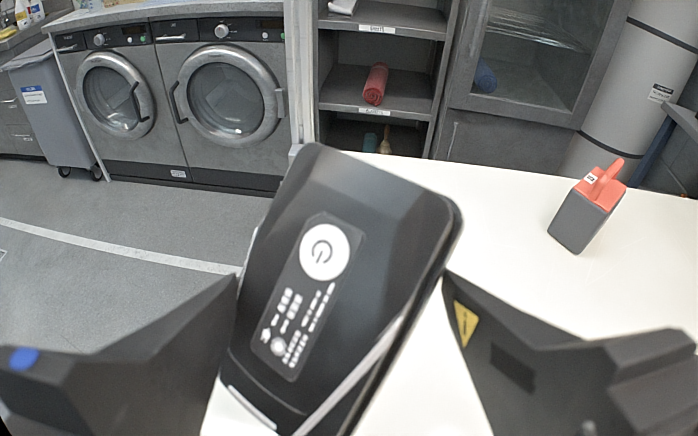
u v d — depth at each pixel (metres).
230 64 1.124
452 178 0.510
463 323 0.106
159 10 0.970
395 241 0.100
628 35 1.036
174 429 0.070
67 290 1.128
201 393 0.086
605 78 1.196
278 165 1.479
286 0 0.355
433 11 1.393
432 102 1.431
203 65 1.127
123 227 1.414
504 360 0.083
